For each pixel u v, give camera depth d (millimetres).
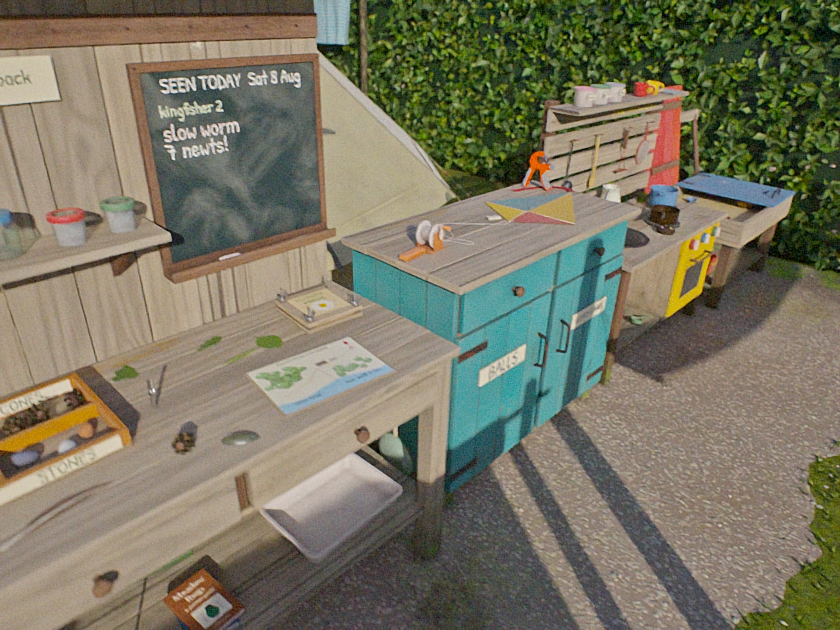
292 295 1730
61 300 1363
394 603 1752
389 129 3972
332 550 1628
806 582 1838
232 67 1445
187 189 1470
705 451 2385
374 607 1739
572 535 1994
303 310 1649
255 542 1670
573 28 4867
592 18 4740
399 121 6654
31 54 1161
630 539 1982
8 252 1199
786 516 2082
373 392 1377
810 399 2718
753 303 3599
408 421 2038
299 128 1640
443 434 1691
